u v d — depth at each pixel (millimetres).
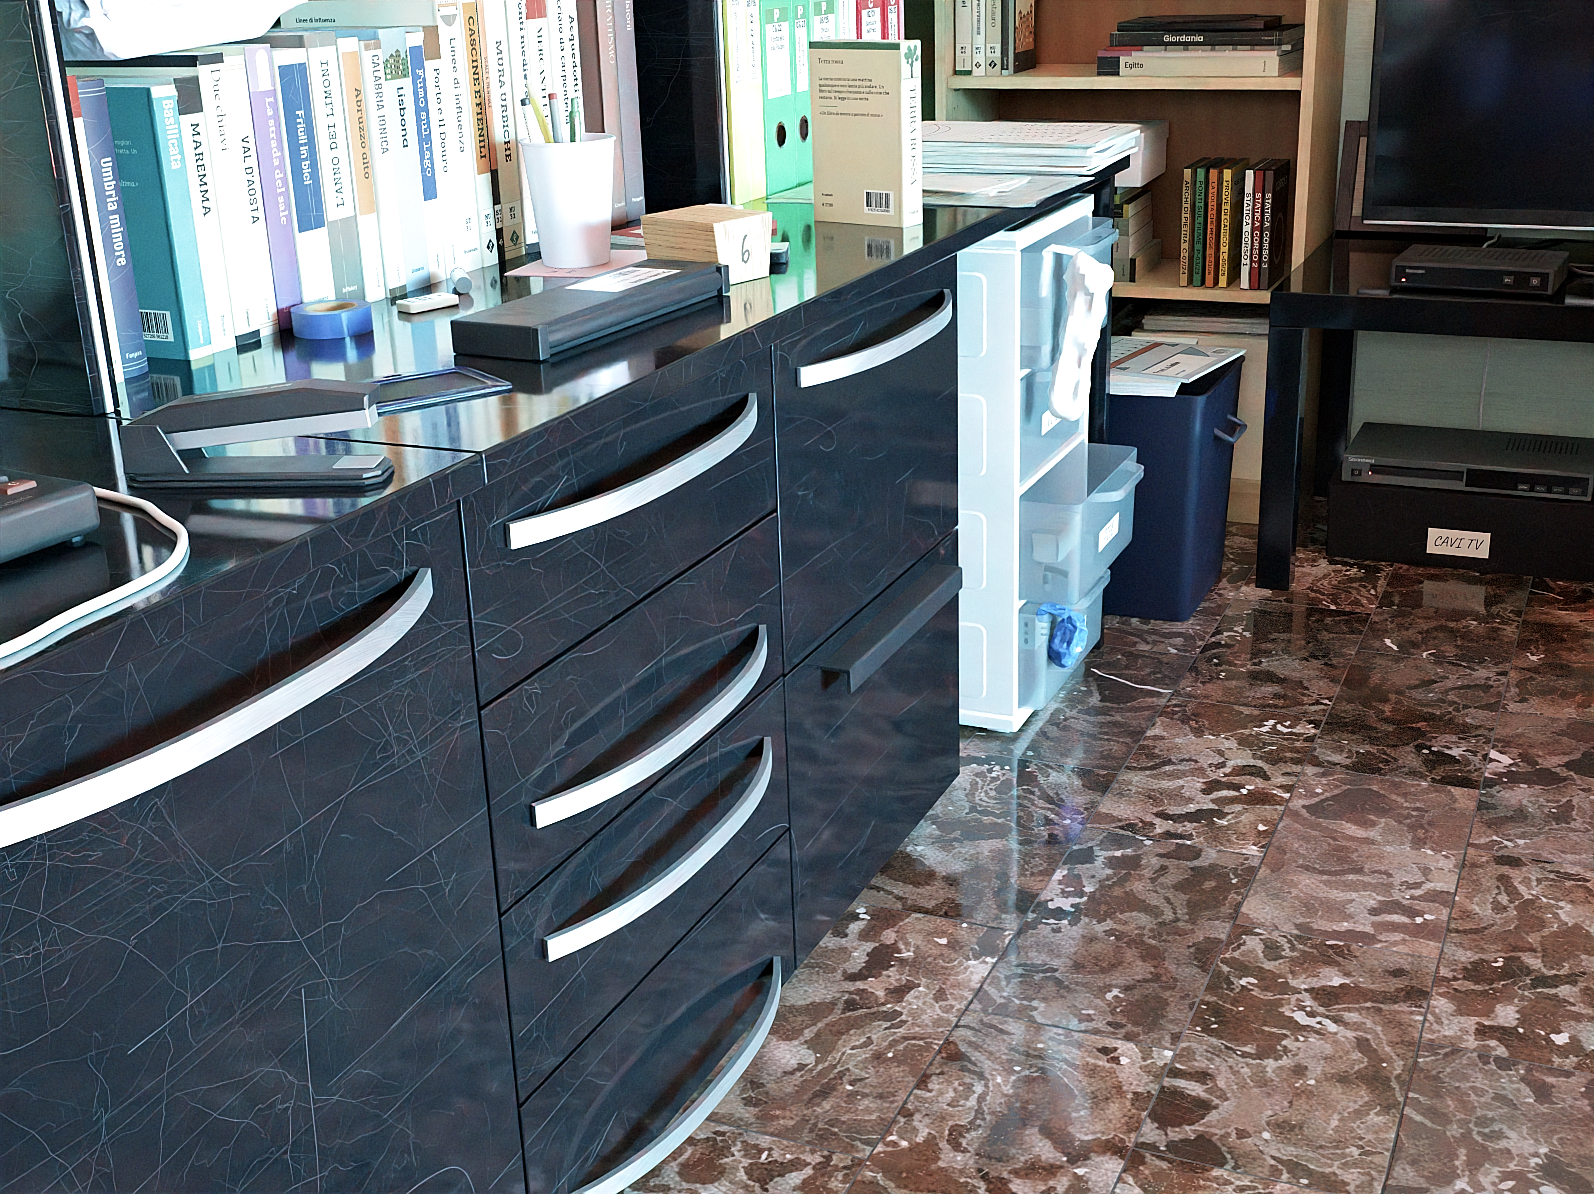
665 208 2055
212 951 982
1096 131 2295
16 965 859
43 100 1172
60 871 878
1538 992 1775
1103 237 2435
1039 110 3316
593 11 1875
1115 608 2745
